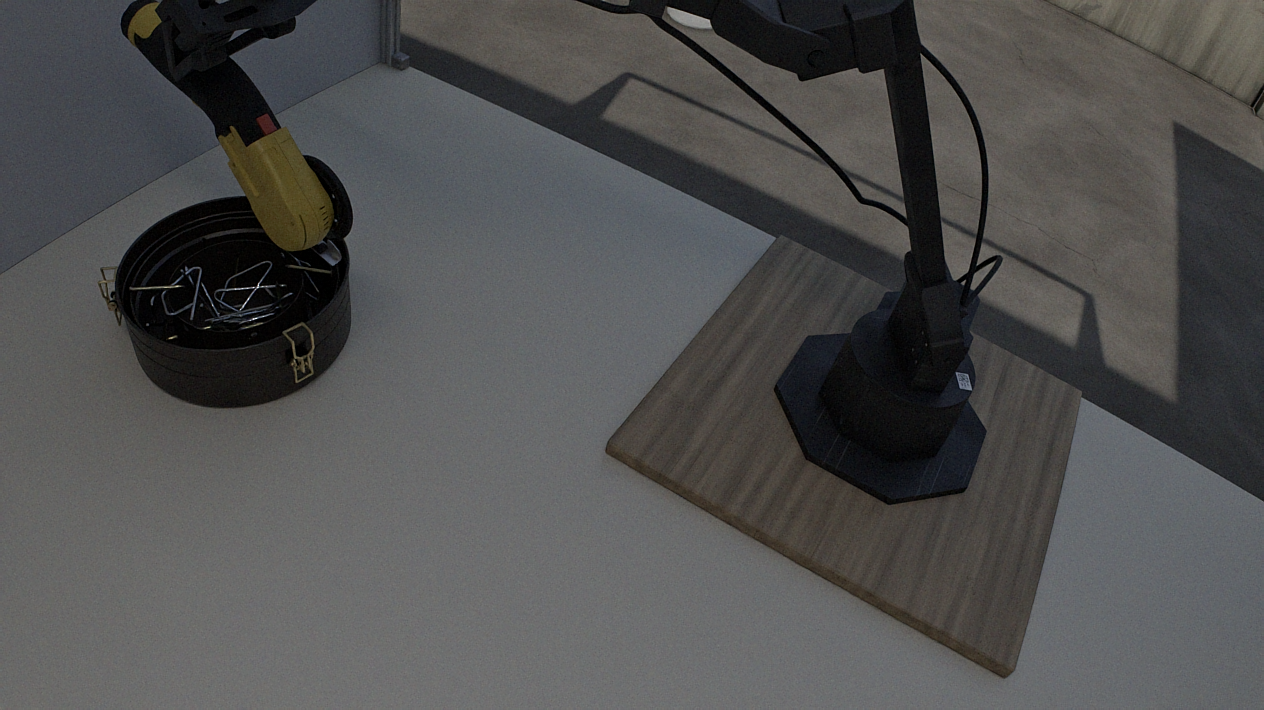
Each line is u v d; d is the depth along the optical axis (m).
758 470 0.747
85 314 0.749
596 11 3.062
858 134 2.753
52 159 0.759
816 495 0.739
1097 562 0.759
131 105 0.819
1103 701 0.654
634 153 2.417
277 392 0.716
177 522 0.625
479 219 0.945
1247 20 3.839
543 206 0.982
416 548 0.653
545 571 0.661
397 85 1.117
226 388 0.688
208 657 0.558
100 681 0.526
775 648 0.648
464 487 0.701
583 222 0.974
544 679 0.599
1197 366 2.239
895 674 0.647
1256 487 1.931
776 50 0.502
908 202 0.641
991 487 0.780
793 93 2.871
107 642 0.546
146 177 0.886
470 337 0.819
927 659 0.661
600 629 0.635
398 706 0.564
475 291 0.864
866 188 2.520
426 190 0.966
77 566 0.580
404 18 2.785
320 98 1.066
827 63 0.512
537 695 0.590
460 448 0.727
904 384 0.735
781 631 0.659
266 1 0.531
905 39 0.521
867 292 0.952
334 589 0.616
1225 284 2.608
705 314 0.902
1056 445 0.836
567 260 0.923
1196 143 3.448
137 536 0.609
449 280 0.869
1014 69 3.500
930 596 0.684
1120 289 2.428
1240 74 4.019
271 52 0.964
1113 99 3.551
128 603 0.570
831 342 0.868
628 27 3.008
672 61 2.873
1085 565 0.754
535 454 0.737
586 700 0.593
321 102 1.060
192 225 0.781
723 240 0.997
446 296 0.852
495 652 0.607
